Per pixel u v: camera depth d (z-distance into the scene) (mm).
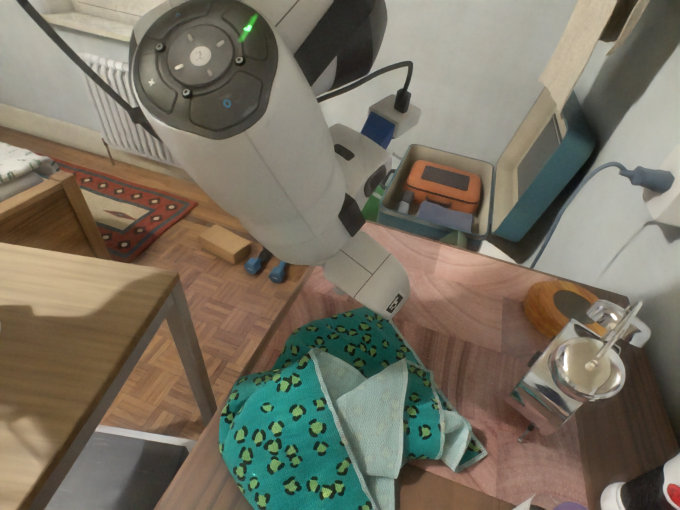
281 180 198
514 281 567
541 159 1216
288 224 247
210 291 1621
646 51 831
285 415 320
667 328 502
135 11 1832
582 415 414
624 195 726
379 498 325
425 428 350
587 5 811
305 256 295
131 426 1176
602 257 736
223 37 165
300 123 184
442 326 485
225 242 1754
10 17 1923
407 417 356
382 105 332
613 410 423
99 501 820
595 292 571
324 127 214
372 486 330
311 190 222
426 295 523
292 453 310
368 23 239
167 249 1782
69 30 1859
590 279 757
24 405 401
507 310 520
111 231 1820
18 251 563
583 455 381
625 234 679
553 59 931
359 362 401
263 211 218
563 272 903
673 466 282
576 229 906
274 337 443
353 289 330
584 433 399
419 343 461
